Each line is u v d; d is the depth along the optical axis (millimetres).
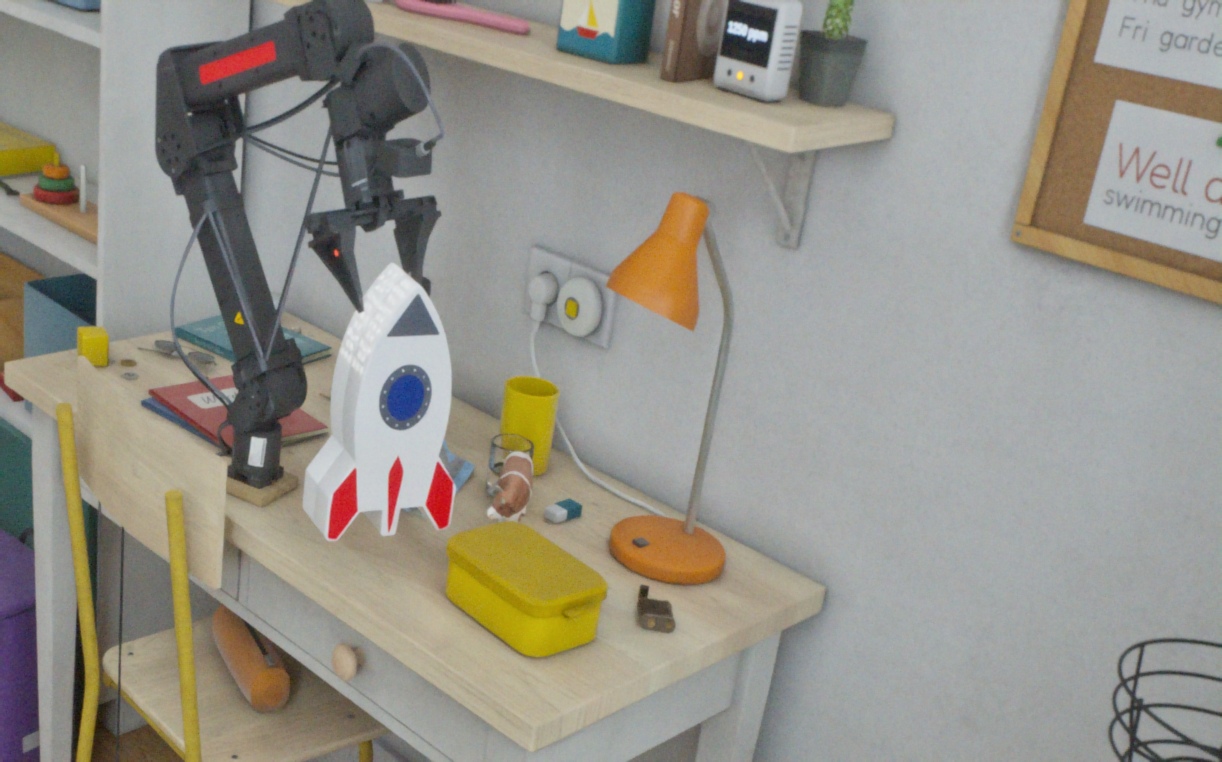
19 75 2911
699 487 1782
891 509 1702
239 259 1772
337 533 1657
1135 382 1472
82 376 1932
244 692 2033
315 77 1597
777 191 1733
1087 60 1439
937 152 1579
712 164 1793
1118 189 1440
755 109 1549
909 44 1579
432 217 1630
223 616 2123
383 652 1688
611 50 1701
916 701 1726
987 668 1651
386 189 1604
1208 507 1444
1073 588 1560
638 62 1735
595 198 1937
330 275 2370
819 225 1701
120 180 2308
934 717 1712
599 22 1704
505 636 1585
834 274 1698
